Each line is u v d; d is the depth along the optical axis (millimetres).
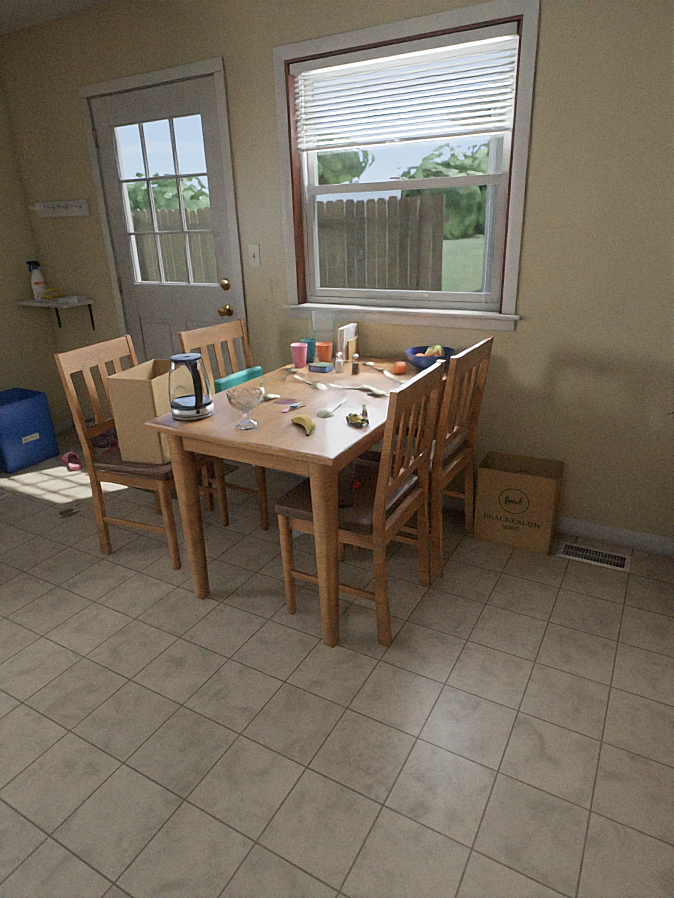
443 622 2096
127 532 2788
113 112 3117
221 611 2198
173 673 1903
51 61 3209
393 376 2448
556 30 2033
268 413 2034
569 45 2029
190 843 1379
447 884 1276
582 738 1617
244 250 2998
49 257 3772
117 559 2565
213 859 1343
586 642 1975
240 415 2024
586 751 1578
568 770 1526
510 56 2150
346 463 1840
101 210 3383
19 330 3791
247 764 1575
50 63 3217
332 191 2721
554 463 2536
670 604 2148
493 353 2533
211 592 2313
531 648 1956
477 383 2406
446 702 1752
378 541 1847
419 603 2203
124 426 2341
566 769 1529
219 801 1477
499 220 2400
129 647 2027
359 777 1527
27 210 3714
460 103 2287
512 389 2545
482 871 1299
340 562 2484
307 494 2060
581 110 2076
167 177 3099
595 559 2517
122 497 3149
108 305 3648
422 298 2680
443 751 1592
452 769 1540
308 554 2551
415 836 1377
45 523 2900
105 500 3121
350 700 1772
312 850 1354
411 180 2523
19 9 2956
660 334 2191
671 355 2196
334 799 1471
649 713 1689
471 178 2399
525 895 1250
